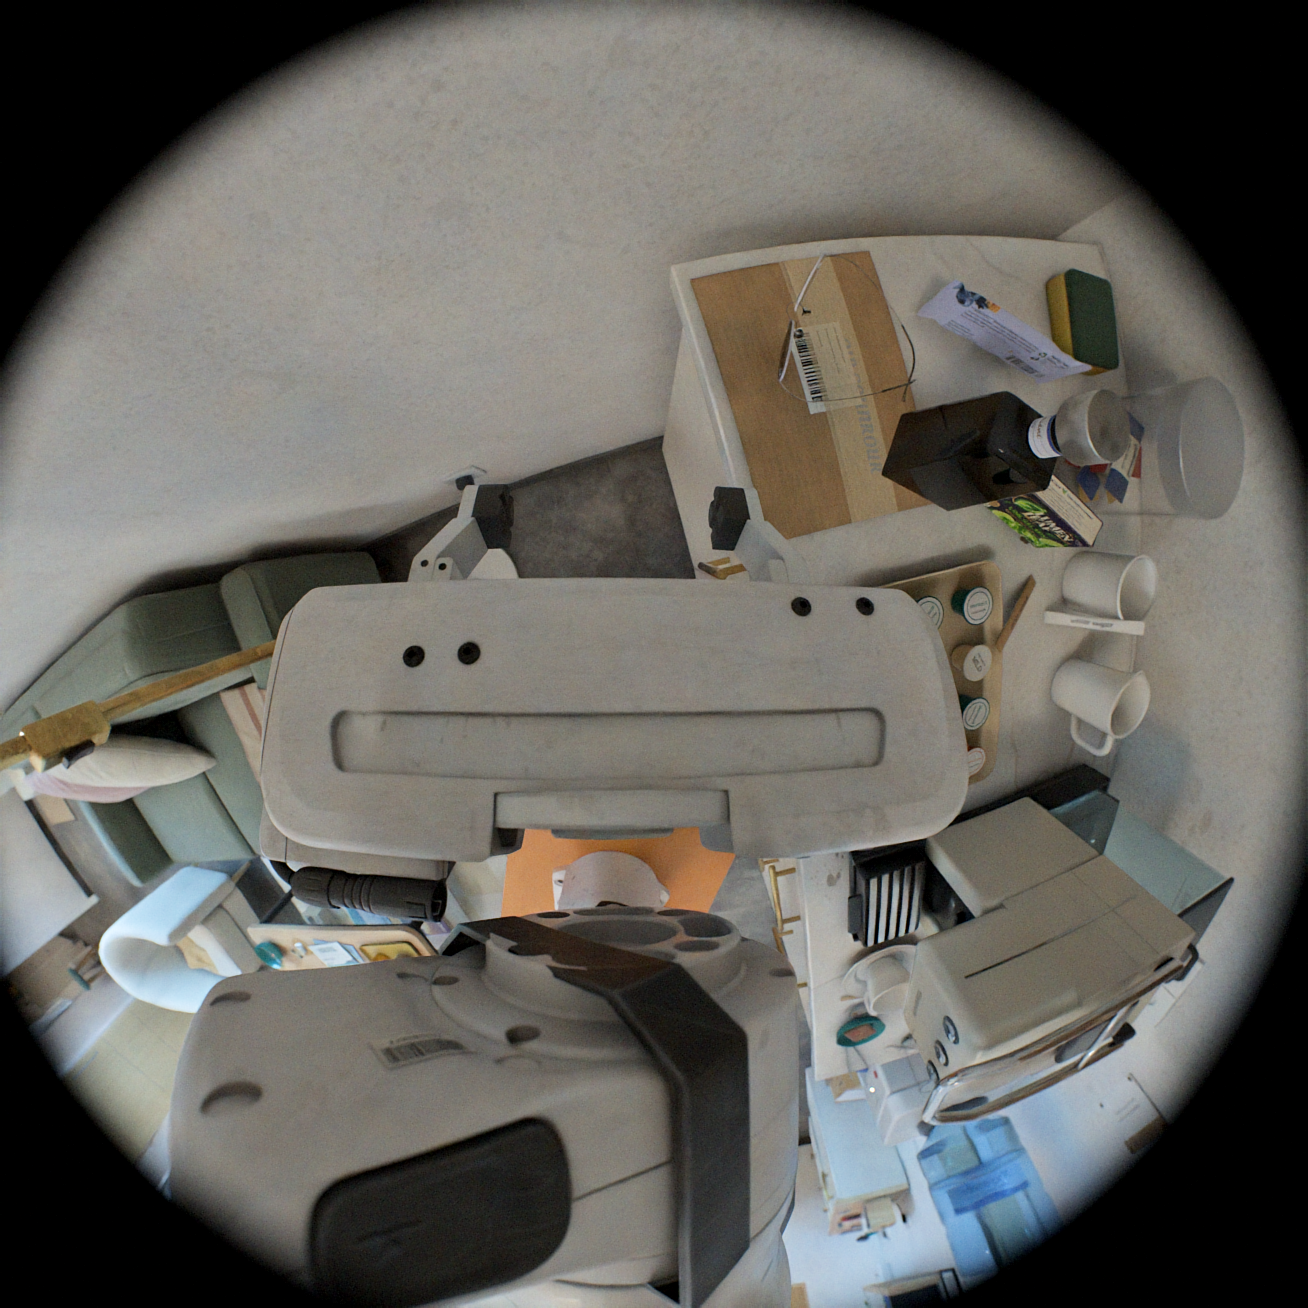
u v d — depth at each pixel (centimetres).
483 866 158.1
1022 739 39.3
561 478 113.3
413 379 39.5
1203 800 27.5
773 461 31.6
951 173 19.6
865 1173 132.4
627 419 81.3
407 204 17.3
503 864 157.1
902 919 42.2
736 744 9.8
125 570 46.3
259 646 44.8
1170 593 29.5
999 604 32.8
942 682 9.9
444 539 12.1
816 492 32.2
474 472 82.7
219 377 24.0
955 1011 23.8
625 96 13.5
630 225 25.2
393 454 58.6
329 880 8.9
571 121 14.7
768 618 10.7
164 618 54.3
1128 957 19.6
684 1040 5.1
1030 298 25.0
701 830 12.0
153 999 120.8
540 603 10.5
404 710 9.4
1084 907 25.1
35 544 25.8
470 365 41.2
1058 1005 19.9
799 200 24.1
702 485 59.3
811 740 9.9
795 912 69.8
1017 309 25.5
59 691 52.9
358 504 75.7
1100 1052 21.2
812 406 30.0
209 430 29.7
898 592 11.4
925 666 10.3
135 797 106.2
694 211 24.7
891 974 46.4
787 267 26.2
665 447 91.9
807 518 32.9
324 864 9.1
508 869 60.8
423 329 31.3
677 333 47.2
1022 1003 21.4
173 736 95.5
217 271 15.1
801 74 12.4
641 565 120.5
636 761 9.5
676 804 7.9
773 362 29.0
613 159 18.2
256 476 44.0
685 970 6.6
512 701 9.6
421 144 13.5
